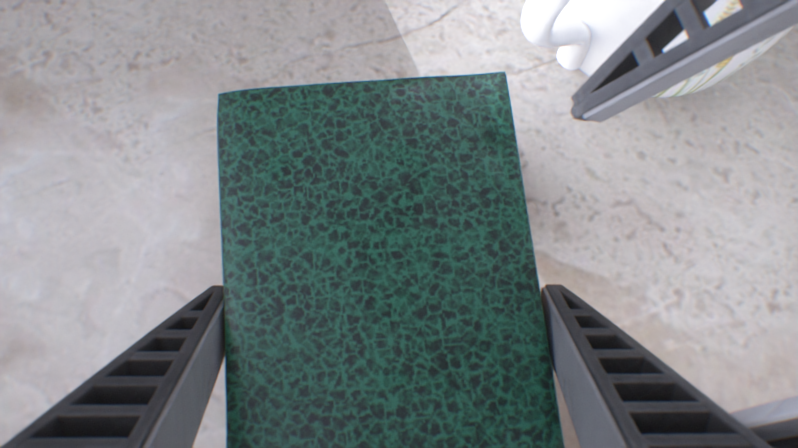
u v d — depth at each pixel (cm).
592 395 13.5
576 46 20.5
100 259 21.6
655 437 11.9
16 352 20.7
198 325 15.8
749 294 21.7
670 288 21.7
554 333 16.6
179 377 13.8
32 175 22.3
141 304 21.2
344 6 24.4
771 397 20.8
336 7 24.4
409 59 23.9
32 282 21.3
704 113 23.5
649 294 21.6
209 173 22.5
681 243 22.1
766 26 12.6
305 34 24.1
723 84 23.9
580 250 22.0
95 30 23.9
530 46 24.1
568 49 21.1
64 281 21.3
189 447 14.1
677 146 23.1
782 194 22.7
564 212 22.4
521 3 24.6
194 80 23.5
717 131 23.3
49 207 22.0
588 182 22.7
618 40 19.7
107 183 22.3
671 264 21.9
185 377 13.8
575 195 22.5
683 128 23.3
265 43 23.9
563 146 23.0
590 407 13.6
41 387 20.4
